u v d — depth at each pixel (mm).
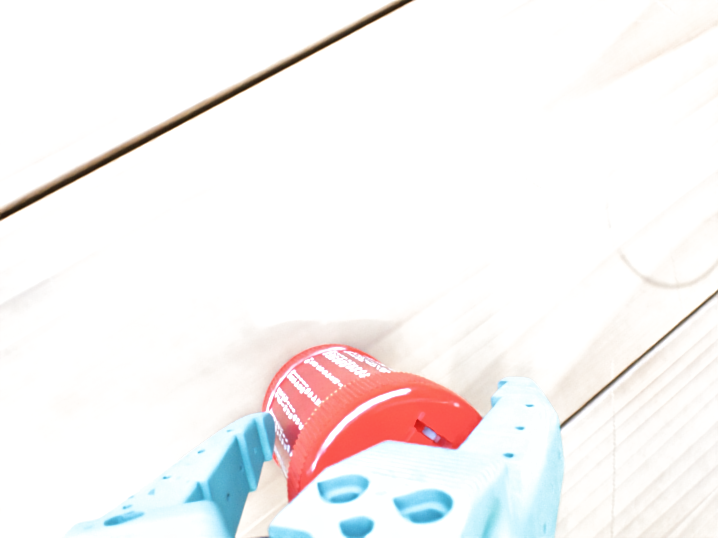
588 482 200
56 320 146
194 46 156
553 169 194
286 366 162
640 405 207
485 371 186
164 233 154
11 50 142
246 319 161
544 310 193
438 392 109
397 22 175
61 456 147
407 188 176
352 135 170
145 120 152
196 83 156
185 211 155
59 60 145
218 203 158
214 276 158
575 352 198
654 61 207
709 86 215
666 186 210
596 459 201
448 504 53
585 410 200
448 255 181
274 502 164
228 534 56
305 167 166
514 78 188
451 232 182
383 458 65
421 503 55
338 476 60
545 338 194
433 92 179
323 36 167
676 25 210
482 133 185
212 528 55
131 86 151
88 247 148
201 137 157
